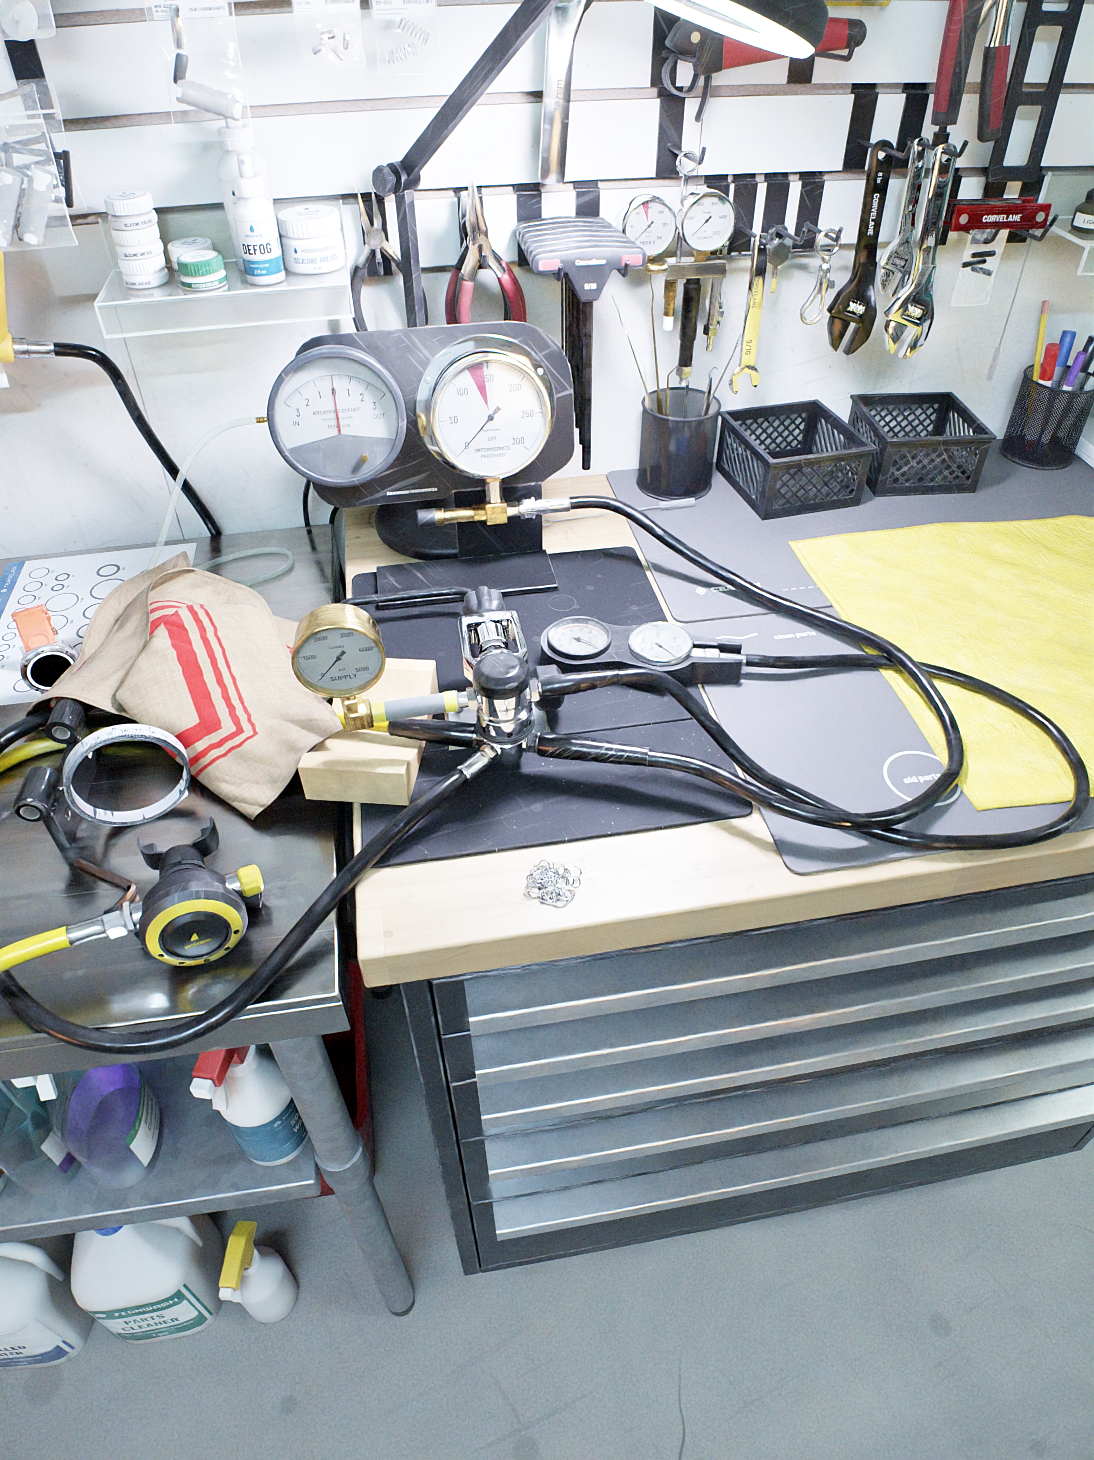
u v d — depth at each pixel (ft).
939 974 2.636
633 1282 4.219
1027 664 2.709
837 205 3.050
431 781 2.400
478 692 2.201
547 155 2.671
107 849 2.343
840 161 2.956
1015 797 2.324
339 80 2.586
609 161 2.849
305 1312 4.135
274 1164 2.923
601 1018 2.552
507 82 2.659
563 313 3.067
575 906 2.121
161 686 2.506
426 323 3.036
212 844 2.169
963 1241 4.316
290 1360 3.992
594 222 2.829
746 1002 2.582
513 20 2.129
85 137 2.567
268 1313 3.996
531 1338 4.054
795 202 3.022
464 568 3.083
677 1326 4.081
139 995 2.033
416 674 2.546
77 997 2.029
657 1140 2.975
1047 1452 3.686
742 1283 4.207
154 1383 3.921
